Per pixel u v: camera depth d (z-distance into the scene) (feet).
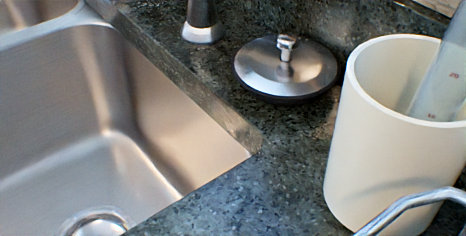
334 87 1.449
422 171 0.843
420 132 0.774
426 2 1.162
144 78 1.948
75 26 2.003
